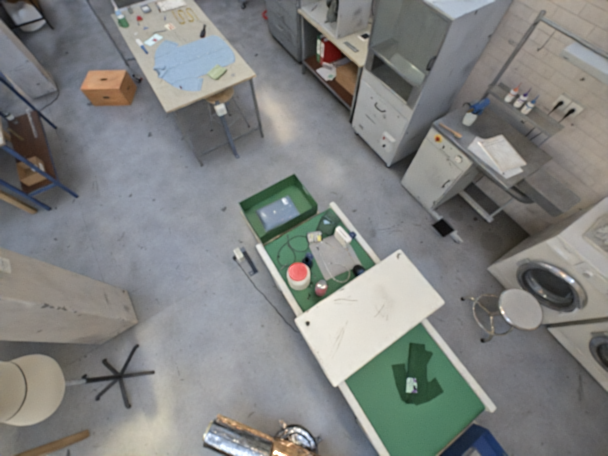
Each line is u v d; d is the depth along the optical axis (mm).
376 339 1441
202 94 2509
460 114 2276
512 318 1975
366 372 1637
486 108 2303
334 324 1475
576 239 1857
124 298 2446
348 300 1530
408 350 1687
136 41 2794
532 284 2289
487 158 2074
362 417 1531
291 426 2065
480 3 1778
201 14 3074
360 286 1563
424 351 1679
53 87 3744
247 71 2643
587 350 2146
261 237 2192
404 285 1563
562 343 2321
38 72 3540
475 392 1586
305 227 2057
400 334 1451
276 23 3889
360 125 3150
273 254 1966
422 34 2250
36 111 3200
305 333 1457
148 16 3066
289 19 3550
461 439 1698
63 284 1810
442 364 1652
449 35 1812
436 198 2660
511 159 2053
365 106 2901
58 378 1521
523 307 2008
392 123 2655
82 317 1885
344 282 1874
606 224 1853
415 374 1624
